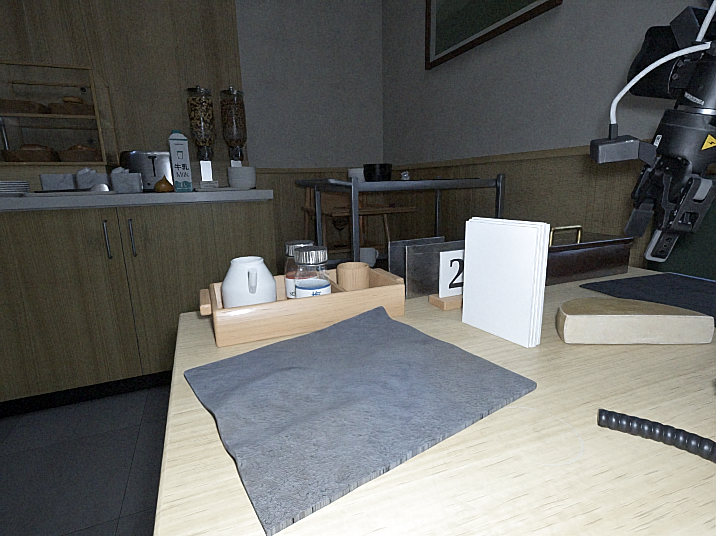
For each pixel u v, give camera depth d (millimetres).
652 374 310
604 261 605
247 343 392
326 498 192
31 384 1452
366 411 256
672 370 316
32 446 1331
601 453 223
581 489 198
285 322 404
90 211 1420
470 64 1709
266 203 1660
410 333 393
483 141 1684
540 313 363
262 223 1670
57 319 1445
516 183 1535
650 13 1041
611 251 607
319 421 244
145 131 2029
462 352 349
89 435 1383
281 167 2337
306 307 410
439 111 1954
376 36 2408
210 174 2063
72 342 1478
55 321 1443
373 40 2406
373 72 2445
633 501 190
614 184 1177
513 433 243
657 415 257
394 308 454
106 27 1884
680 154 416
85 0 1834
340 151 2460
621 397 279
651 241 452
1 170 1536
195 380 312
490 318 398
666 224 423
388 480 208
